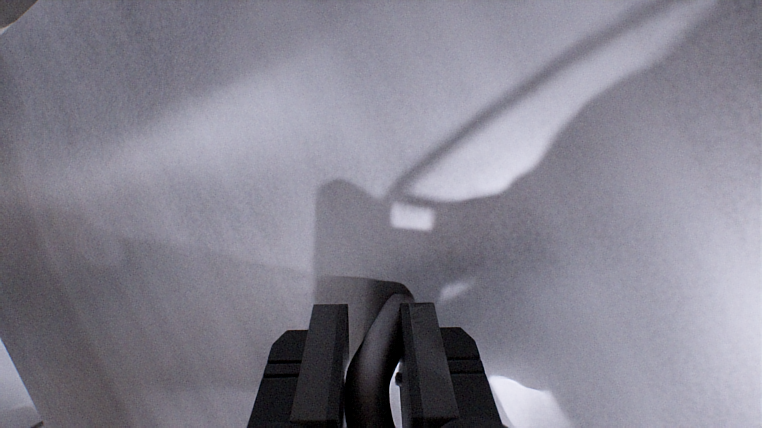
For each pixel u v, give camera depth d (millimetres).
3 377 356
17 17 2593
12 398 346
